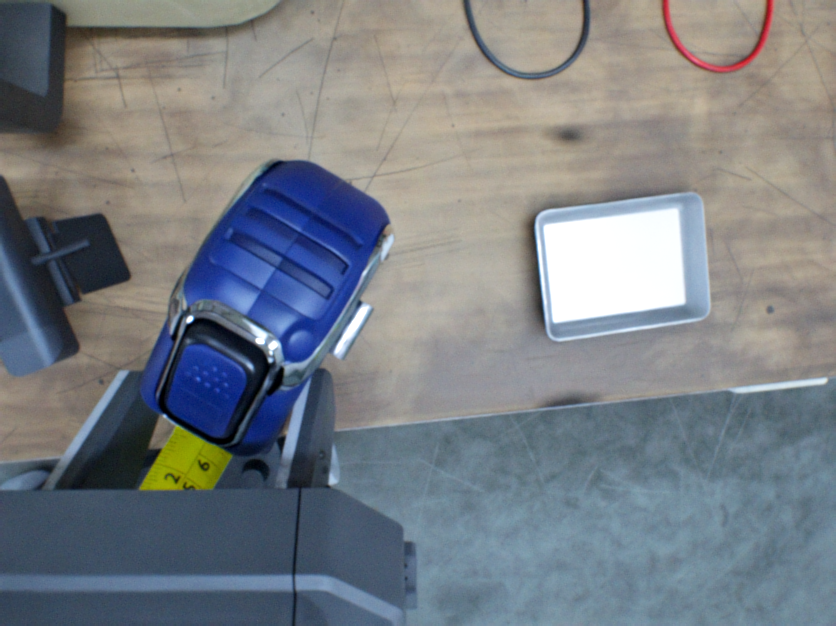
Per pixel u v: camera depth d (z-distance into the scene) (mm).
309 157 353
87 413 358
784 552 1407
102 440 176
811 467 1388
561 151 366
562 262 370
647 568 1377
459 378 377
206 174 349
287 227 167
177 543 134
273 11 342
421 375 374
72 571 129
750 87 373
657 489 1357
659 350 387
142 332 356
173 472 233
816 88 377
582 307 375
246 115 347
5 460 357
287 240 164
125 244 349
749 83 372
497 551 1338
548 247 368
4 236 273
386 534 148
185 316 162
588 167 369
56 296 295
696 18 365
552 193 369
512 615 1359
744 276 387
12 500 143
